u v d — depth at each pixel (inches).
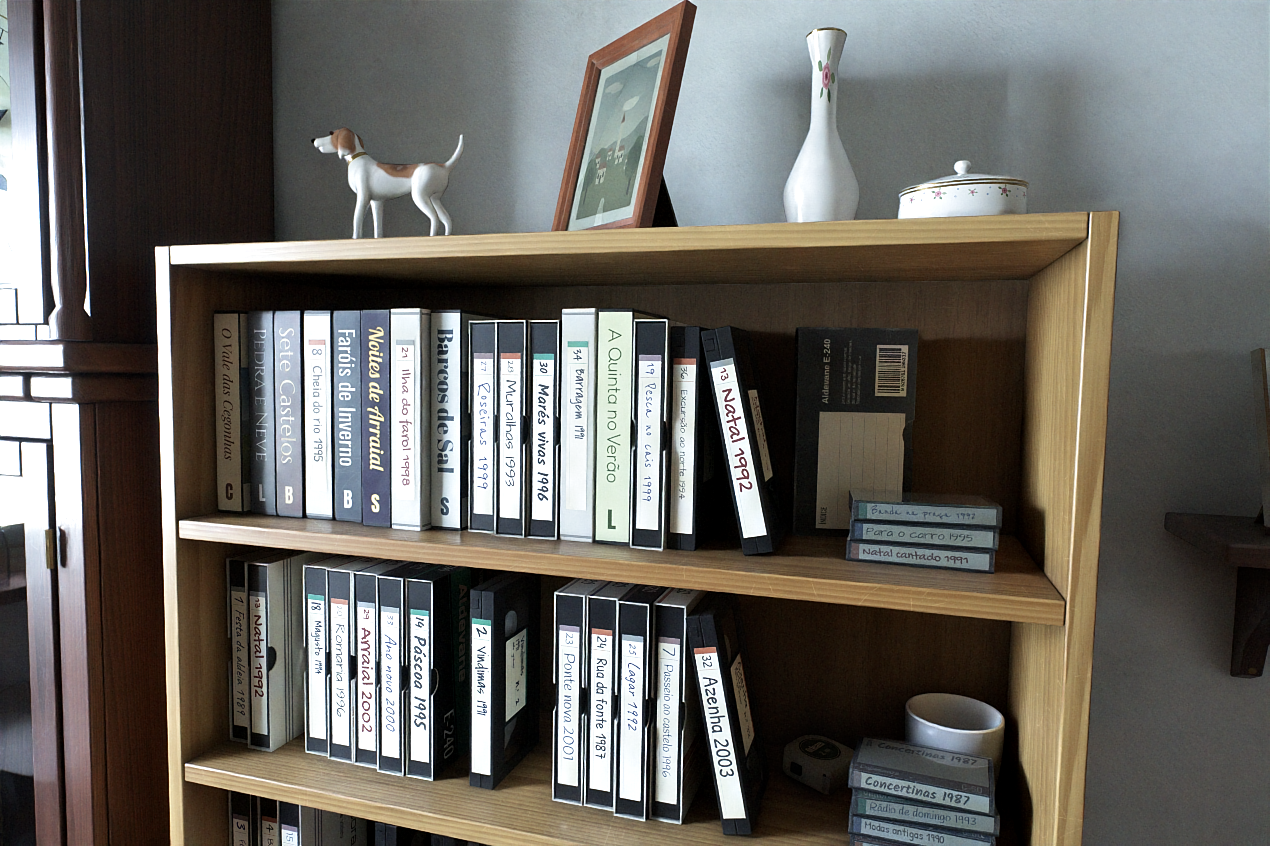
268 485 31.25
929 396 30.60
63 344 28.88
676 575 24.44
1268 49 27.56
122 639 33.69
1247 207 28.03
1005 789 30.01
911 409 28.56
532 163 35.85
